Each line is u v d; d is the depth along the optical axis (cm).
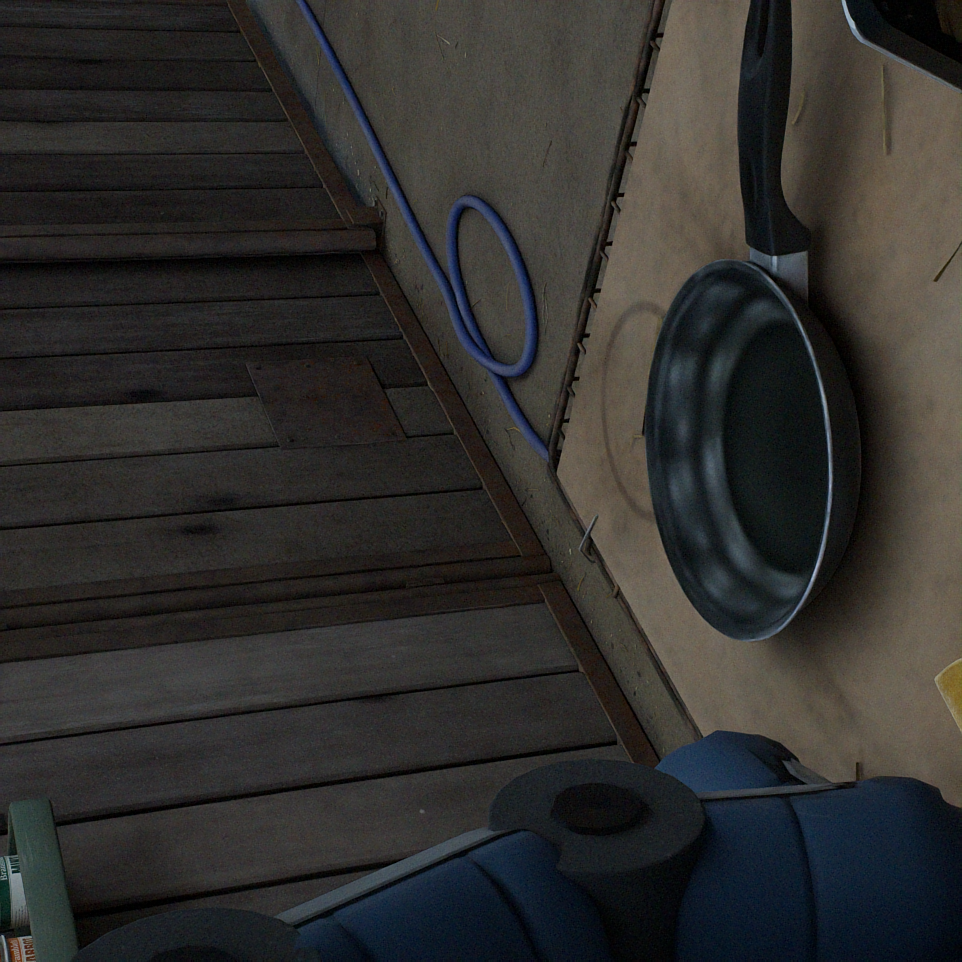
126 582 314.0
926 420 87.3
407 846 277.0
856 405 92.8
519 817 13.4
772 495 100.4
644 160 113.1
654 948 13.0
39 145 419.5
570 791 13.6
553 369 329.5
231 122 444.3
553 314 327.6
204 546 325.6
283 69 484.3
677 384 105.7
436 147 378.3
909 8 67.7
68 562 316.6
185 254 398.1
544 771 14.0
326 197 422.5
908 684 90.5
